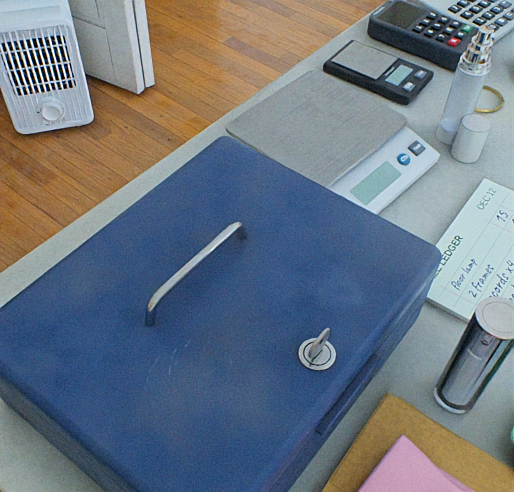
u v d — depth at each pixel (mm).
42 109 1773
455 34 850
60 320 466
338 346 458
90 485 490
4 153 1806
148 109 1948
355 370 452
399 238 525
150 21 2265
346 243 520
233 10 2326
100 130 1880
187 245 515
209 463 401
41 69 1779
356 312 477
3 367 441
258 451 406
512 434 501
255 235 523
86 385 433
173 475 395
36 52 1678
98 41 1894
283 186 561
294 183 563
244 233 513
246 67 2101
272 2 2369
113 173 1764
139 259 504
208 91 2013
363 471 491
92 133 1870
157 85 2026
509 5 935
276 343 458
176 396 429
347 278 497
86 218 667
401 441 490
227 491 390
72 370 440
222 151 588
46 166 1776
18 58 1659
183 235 521
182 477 395
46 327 462
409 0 948
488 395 547
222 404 427
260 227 529
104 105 1955
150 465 399
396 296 487
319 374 443
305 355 450
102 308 474
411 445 489
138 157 1809
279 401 429
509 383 555
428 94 818
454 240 650
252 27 2256
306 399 430
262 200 549
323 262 507
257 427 417
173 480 393
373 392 546
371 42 892
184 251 511
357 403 539
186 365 445
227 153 586
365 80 812
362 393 545
